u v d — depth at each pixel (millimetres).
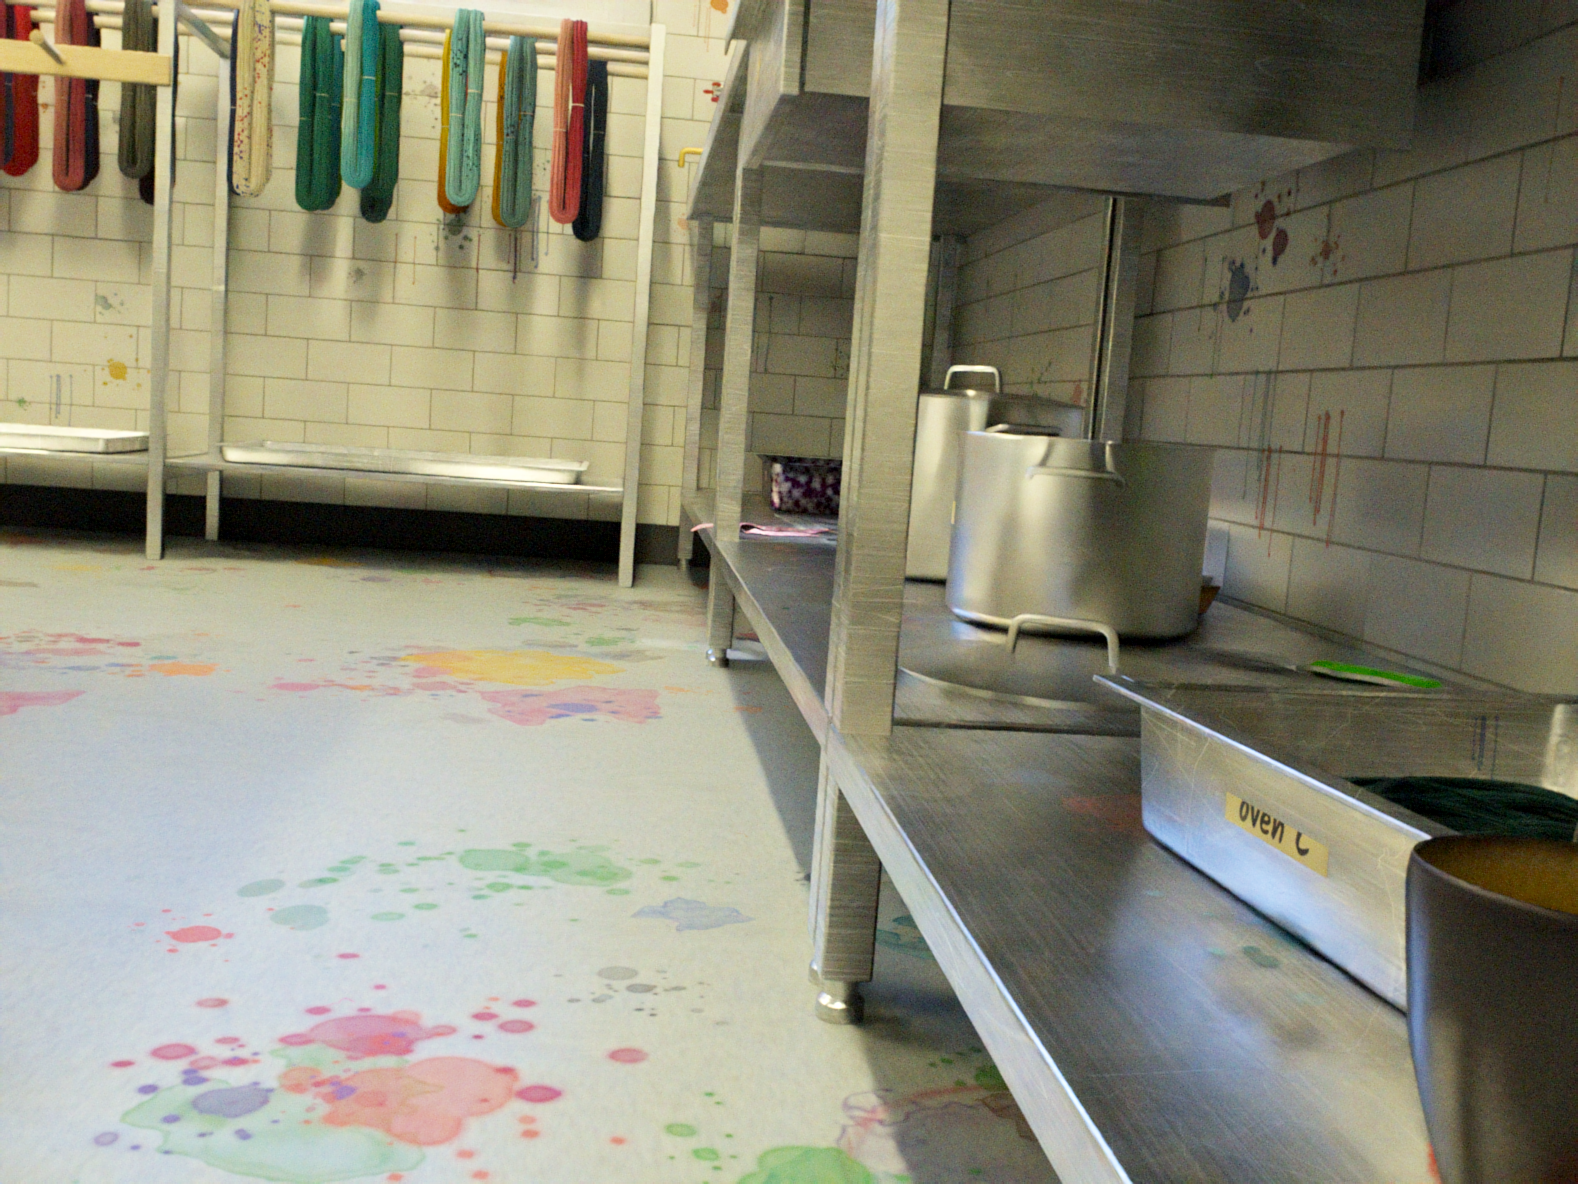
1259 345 2005
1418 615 1570
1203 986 583
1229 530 2073
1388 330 1667
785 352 3859
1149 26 1482
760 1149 848
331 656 2268
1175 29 1485
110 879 1214
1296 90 1505
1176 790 754
